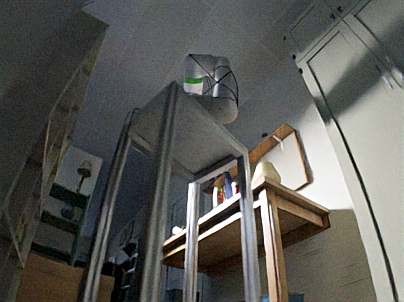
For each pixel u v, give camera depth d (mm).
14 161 554
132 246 4602
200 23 2382
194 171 1219
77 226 2899
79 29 967
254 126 2723
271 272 990
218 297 2142
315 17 1511
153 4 2229
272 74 2774
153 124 988
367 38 1053
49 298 1322
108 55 2644
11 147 565
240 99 3104
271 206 1207
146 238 501
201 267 2370
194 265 971
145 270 454
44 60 772
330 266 1361
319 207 1459
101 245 696
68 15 439
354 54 1116
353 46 1127
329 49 1298
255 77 2852
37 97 689
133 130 961
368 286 1097
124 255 5286
